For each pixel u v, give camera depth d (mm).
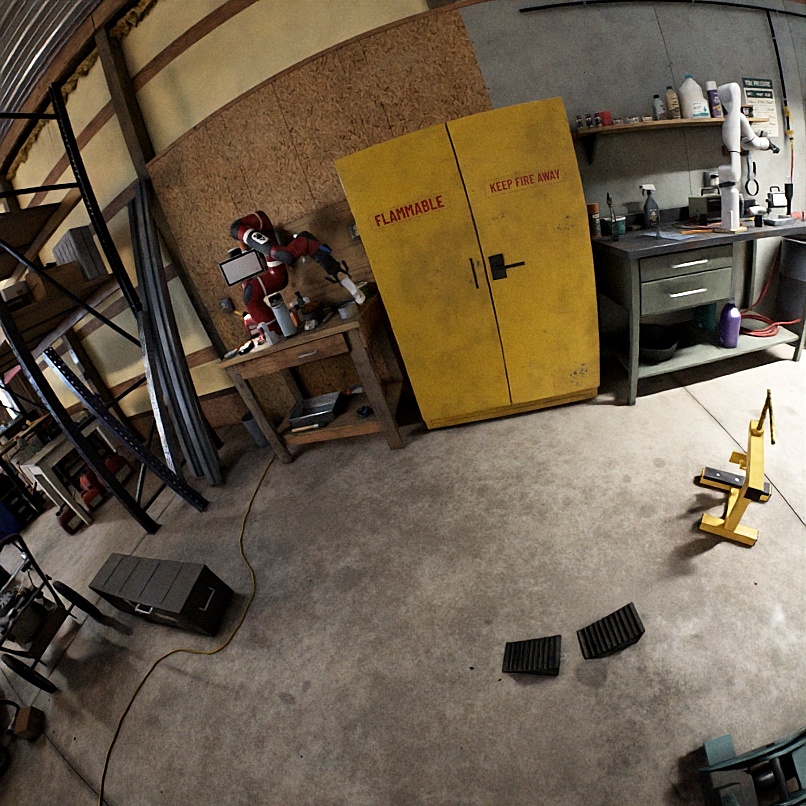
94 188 2082
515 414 1974
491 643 915
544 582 1044
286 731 769
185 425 2352
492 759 587
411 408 2426
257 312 1930
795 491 797
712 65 1021
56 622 1011
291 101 1589
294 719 808
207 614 1172
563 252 1406
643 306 1382
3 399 4091
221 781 598
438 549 1336
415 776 591
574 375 1714
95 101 1663
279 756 688
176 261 2235
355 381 2550
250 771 638
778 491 848
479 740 647
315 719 802
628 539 1045
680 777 345
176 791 542
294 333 1790
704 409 1394
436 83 1464
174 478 1961
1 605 823
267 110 1625
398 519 1557
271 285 1870
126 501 1823
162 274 2153
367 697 850
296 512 1808
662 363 1593
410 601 1154
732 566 750
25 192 1267
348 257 2044
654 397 1634
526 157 1222
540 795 457
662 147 1391
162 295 2009
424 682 858
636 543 1016
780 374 1297
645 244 1283
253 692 914
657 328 1771
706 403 1420
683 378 1658
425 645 978
